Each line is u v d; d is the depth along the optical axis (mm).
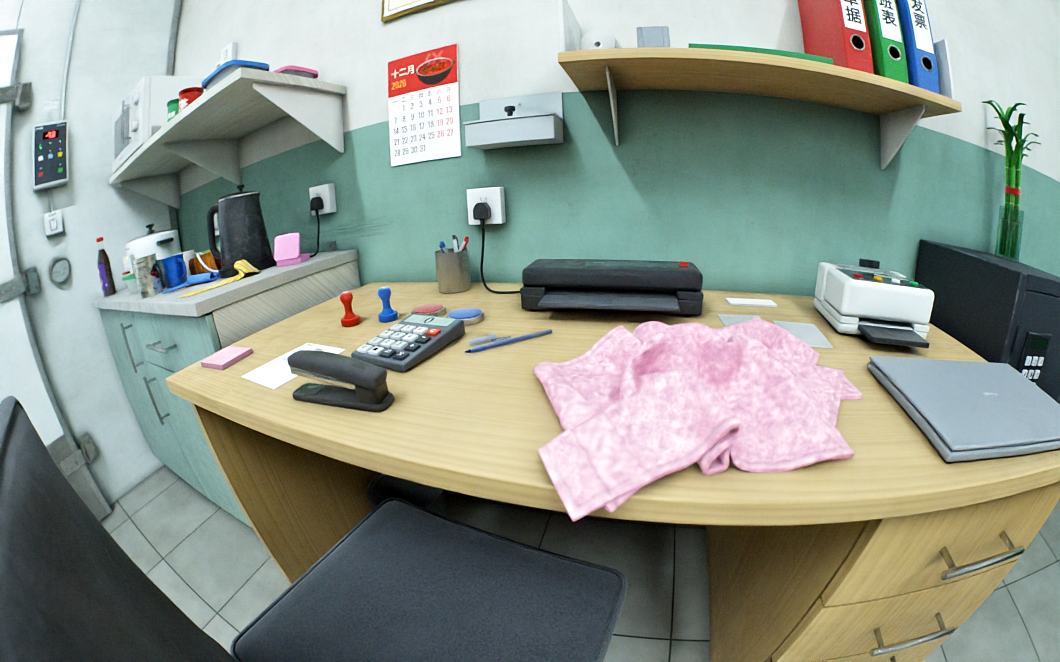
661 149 769
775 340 469
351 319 688
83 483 721
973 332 458
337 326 696
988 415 239
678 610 796
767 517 255
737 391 379
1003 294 368
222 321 633
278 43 877
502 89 804
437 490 1077
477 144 776
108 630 69
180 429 849
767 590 476
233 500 874
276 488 691
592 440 315
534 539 1076
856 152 638
